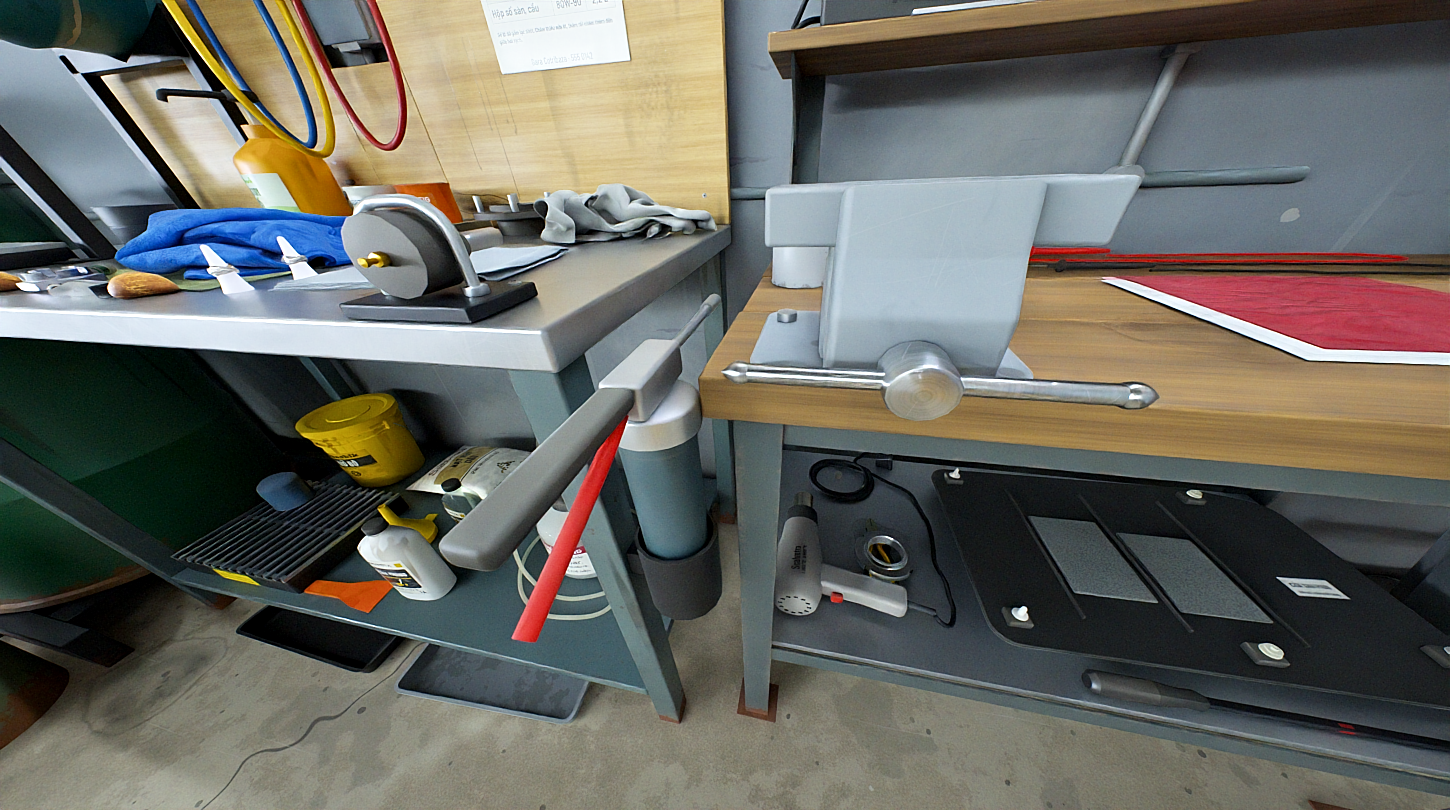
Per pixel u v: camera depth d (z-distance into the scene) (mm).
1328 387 229
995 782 627
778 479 344
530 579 817
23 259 543
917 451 300
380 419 1009
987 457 290
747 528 395
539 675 786
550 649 693
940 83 539
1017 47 441
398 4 582
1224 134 512
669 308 827
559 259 439
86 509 747
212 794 651
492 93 626
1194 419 219
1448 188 500
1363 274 427
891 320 170
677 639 839
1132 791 612
